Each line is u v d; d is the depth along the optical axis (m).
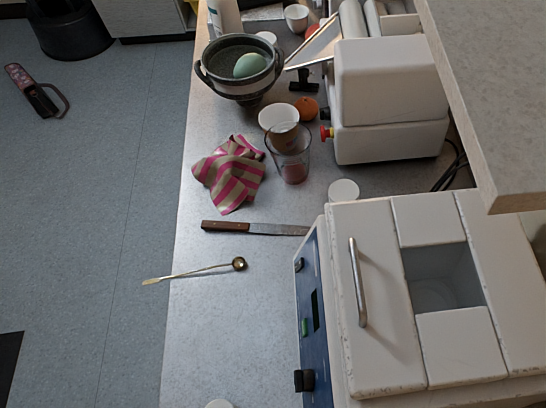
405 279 0.527
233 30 1.122
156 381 1.555
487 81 0.251
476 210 0.580
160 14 2.325
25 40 2.535
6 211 1.916
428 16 0.289
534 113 0.238
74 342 1.621
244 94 0.941
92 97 2.299
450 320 0.499
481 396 0.485
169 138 2.159
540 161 0.220
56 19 2.298
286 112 0.951
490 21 0.282
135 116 2.233
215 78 0.914
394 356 0.477
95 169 2.048
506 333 0.493
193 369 0.718
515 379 0.496
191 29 2.446
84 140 2.141
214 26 1.119
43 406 1.504
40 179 2.011
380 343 0.484
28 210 1.921
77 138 2.147
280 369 0.721
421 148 0.916
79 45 2.395
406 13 0.852
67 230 1.872
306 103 0.980
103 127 2.188
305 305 0.652
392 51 0.743
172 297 0.783
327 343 0.553
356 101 0.773
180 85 2.361
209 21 1.205
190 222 0.867
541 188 0.211
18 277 1.753
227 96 0.947
